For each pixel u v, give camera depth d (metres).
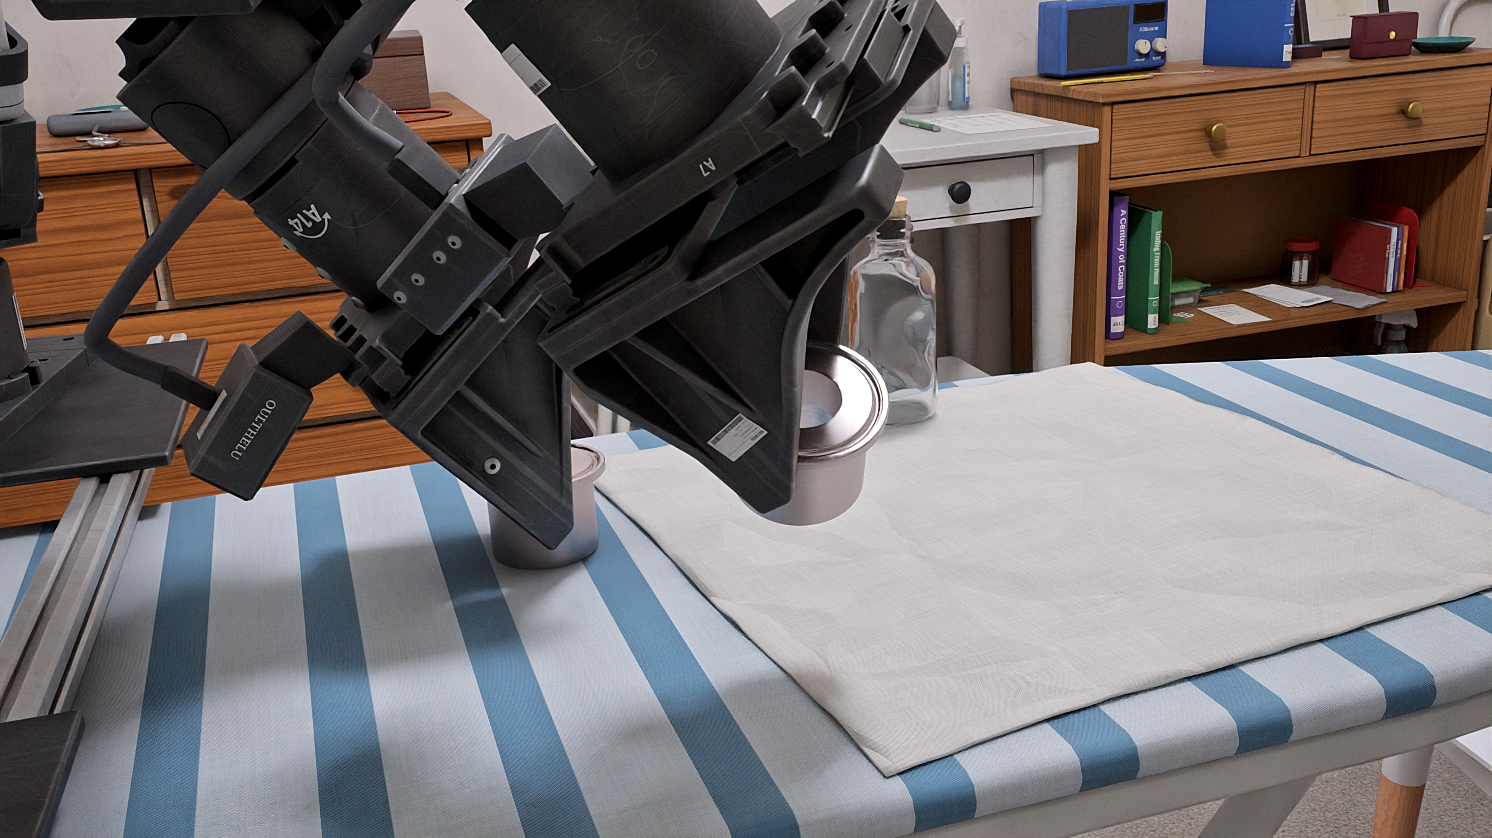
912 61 0.375
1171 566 0.503
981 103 2.634
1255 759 0.422
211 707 0.448
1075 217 2.277
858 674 0.443
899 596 0.493
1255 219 2.858
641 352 0.377
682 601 0.501
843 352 0.428
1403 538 0.513
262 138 0.443
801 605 0.490
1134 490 0.569
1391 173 2.840
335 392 1.976
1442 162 2.713
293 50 0.454
